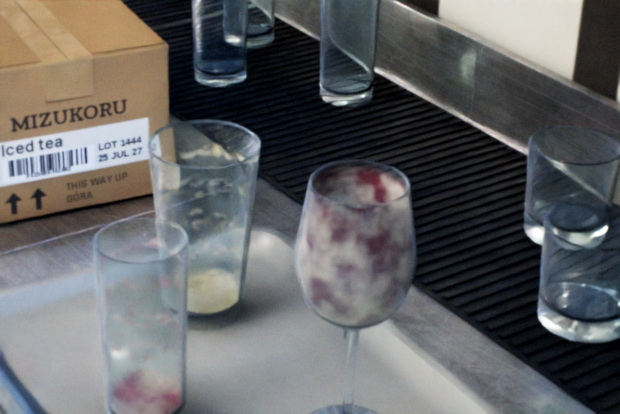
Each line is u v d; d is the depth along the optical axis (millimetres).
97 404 1043
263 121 1491
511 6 1435
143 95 1290
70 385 1063
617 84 1341
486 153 1438
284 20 1760
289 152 1421
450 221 1304
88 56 1247
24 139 1254
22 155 1260
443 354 1121
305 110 1518
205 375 1079
